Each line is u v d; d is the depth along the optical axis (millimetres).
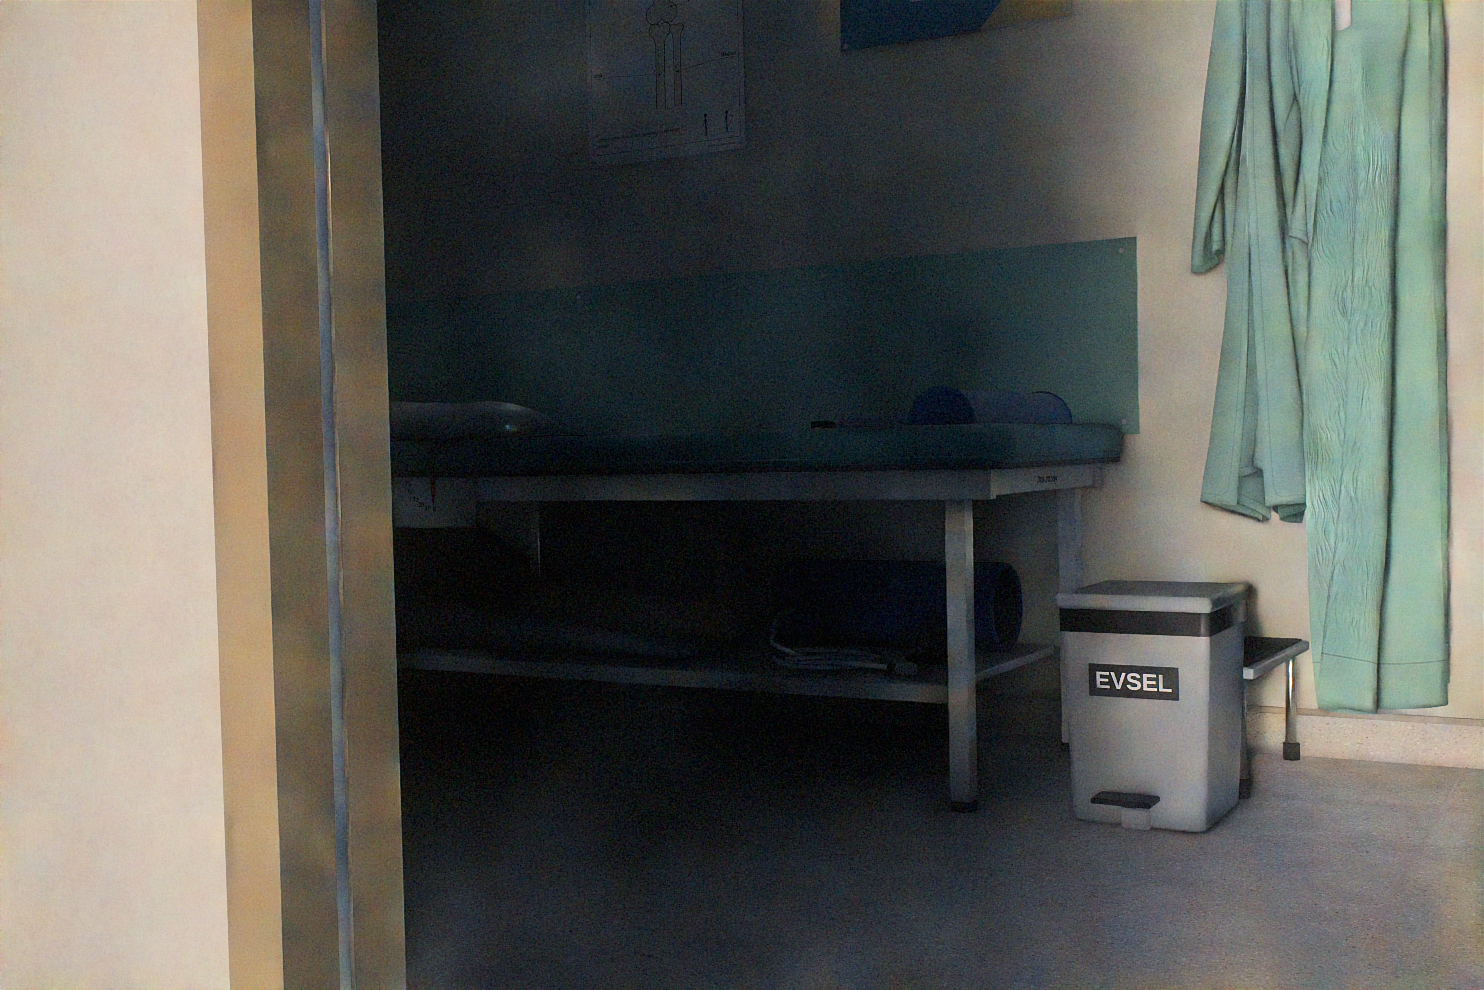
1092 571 3109
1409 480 2349
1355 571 2185
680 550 3597
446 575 3954
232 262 572
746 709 3516
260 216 565
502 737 3280
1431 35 2475
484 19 3823
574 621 3072
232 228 571
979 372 3209
